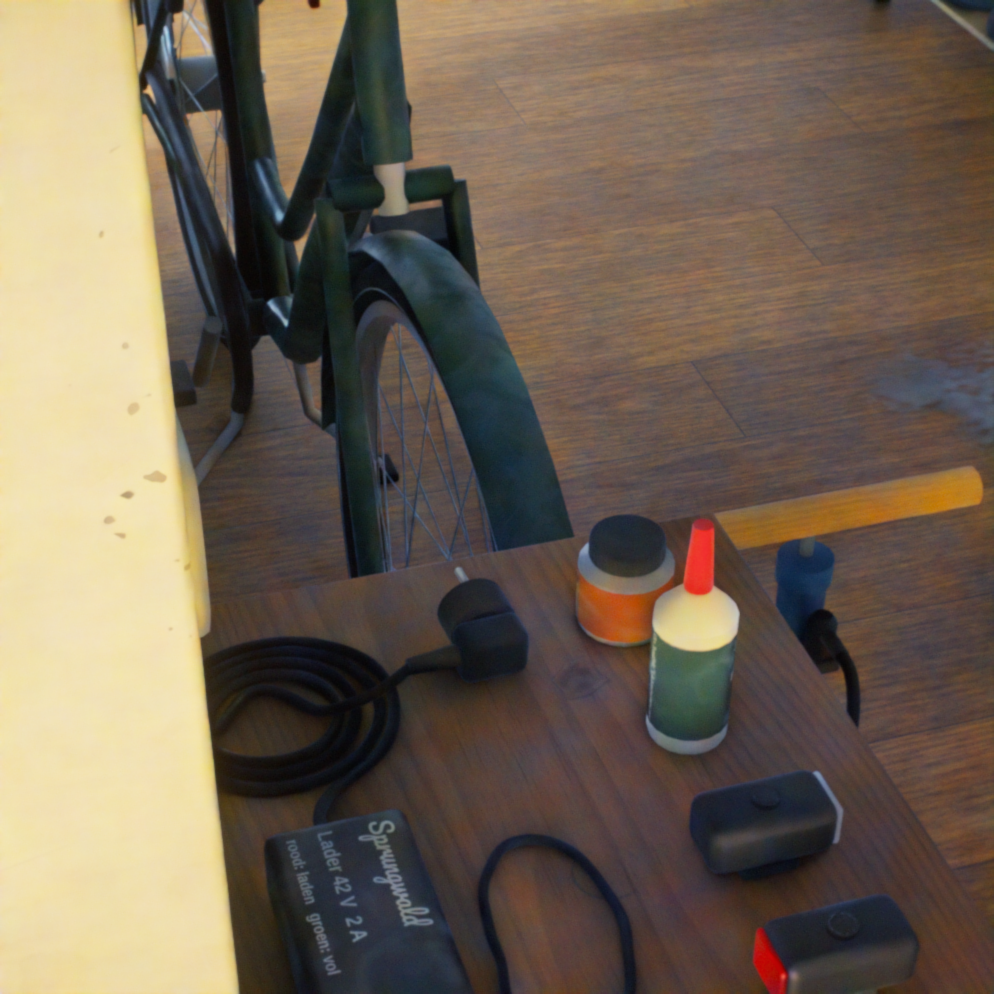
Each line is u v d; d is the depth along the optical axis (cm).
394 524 245.6
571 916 89.5
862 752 98.1
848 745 98.5
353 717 99.0
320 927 83.9
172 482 43.9
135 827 49.5
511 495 137.9
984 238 304.9
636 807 95.0
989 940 88.6
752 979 86.7
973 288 292.8
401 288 151.9
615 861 92.2
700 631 93.4
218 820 50.4
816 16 372.7
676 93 345.3
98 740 47.5
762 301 289.3
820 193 316.2
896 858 92.5
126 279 40.7
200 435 260.6
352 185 160.0
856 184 318.8
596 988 86.2
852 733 99.2
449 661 100.3
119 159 39.1
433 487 251.8
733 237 304.5
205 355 232.4
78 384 41.8
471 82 348.2
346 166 167.0
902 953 83.9
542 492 138.4
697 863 92.1
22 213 39.2
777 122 336.5
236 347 217.9
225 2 215.9
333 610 106.6
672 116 338.0
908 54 359.3
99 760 47.9
